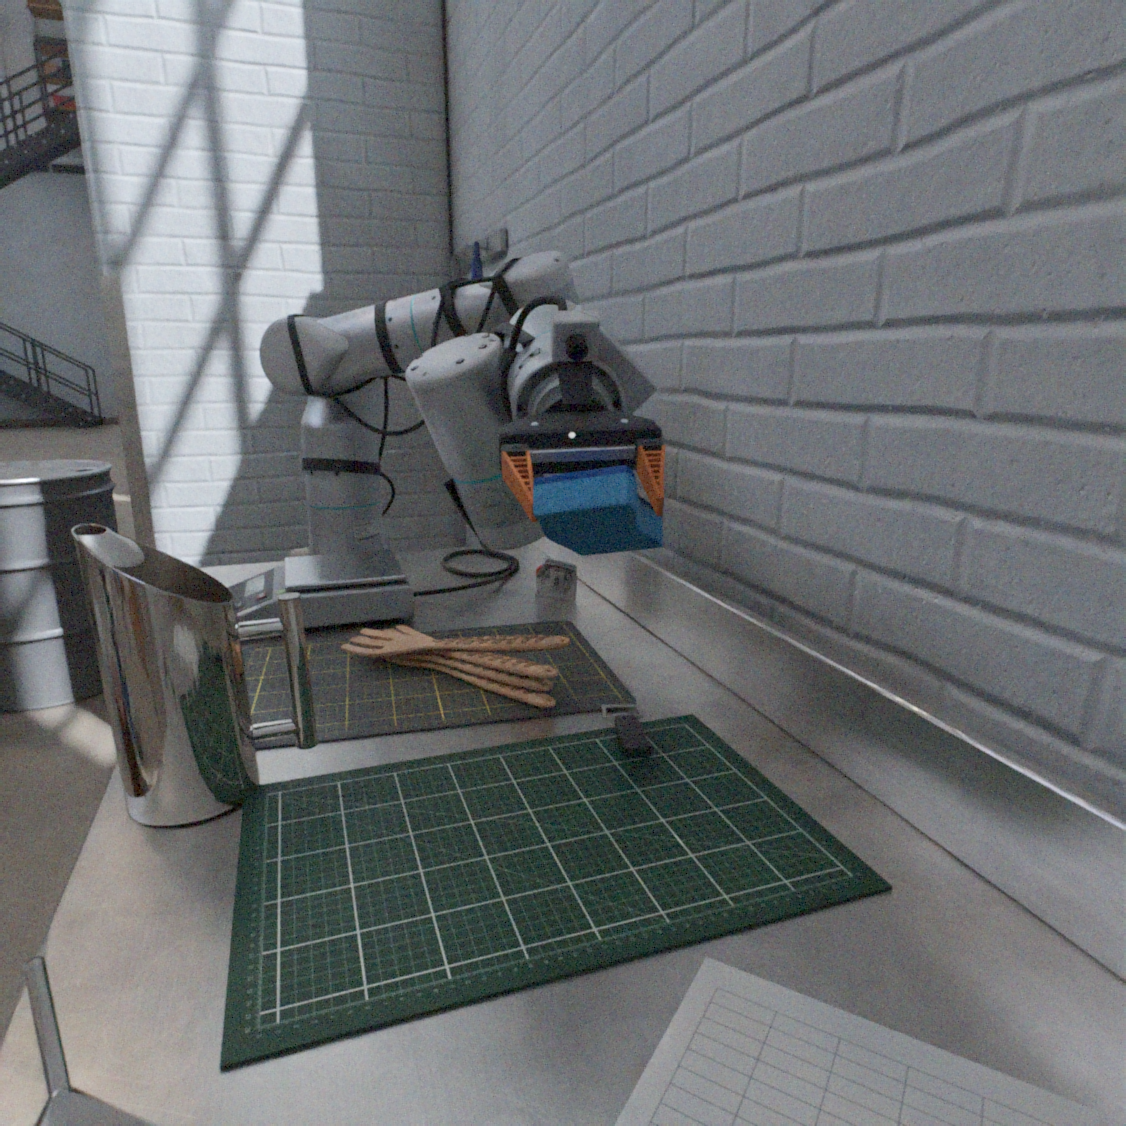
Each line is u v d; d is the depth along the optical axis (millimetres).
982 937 516
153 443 2299
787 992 471
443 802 668
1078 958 498
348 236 2339
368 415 1297
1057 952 503
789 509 891
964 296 640
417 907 540
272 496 2444
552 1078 415
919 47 662
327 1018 449
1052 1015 455
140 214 2153
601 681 922
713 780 703
